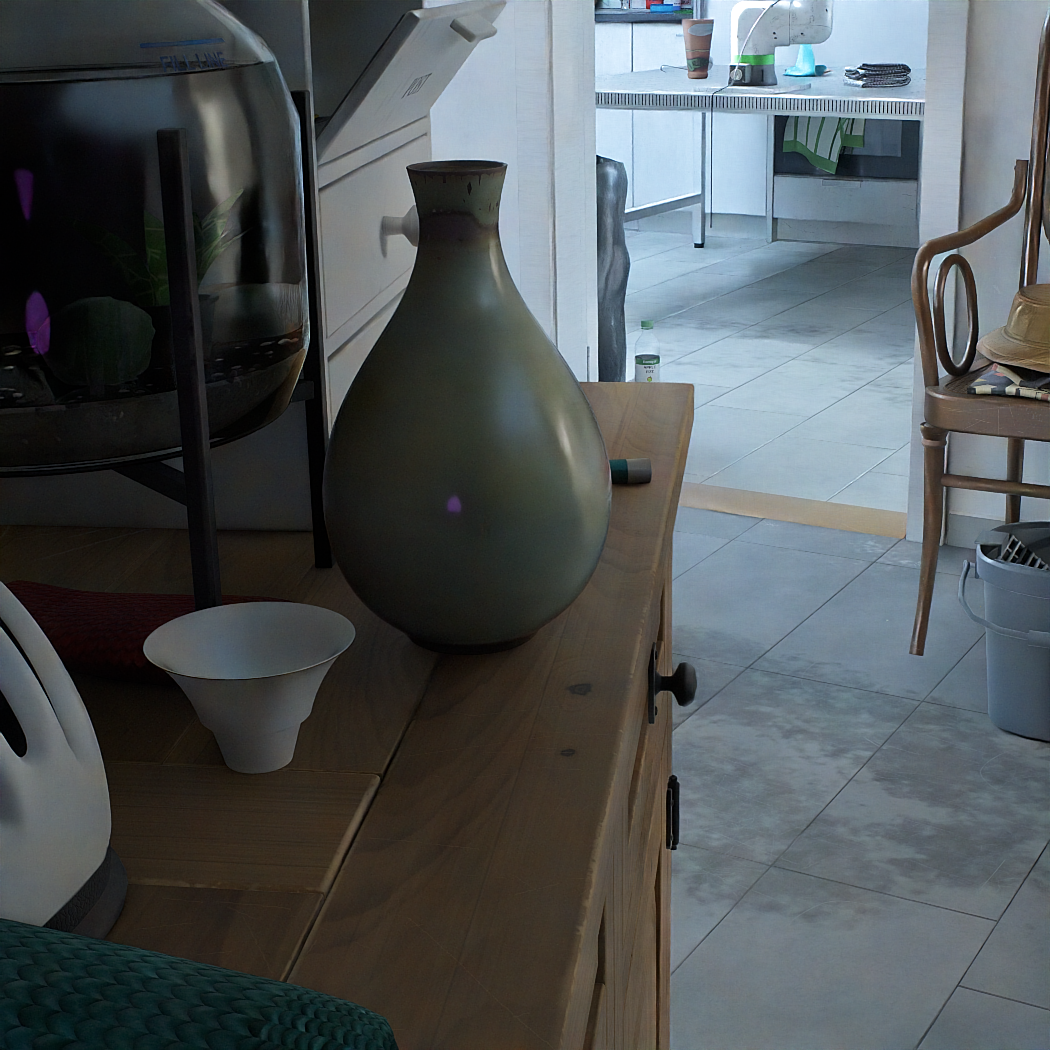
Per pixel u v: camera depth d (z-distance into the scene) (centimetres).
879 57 650.6
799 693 283.2
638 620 81.9
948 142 328.2
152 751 69.5
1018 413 276.9
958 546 350.4
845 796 248.4
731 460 413.0
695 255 691.2
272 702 64.9
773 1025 195.6
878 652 298.9
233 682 63.3
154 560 91.7
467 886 58.8
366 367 75.6
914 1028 194.4
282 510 95.3
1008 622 261.0
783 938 213.0
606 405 120.8
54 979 41.5
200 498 69.5
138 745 70.0
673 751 263.7
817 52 663.2
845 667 293.0
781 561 344.3
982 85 324.0
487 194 73.4
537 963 54.2
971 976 204.0
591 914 58.1
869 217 693.7
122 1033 39.7
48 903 52.1
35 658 55.7
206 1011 40.1
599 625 81.4
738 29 547.9
